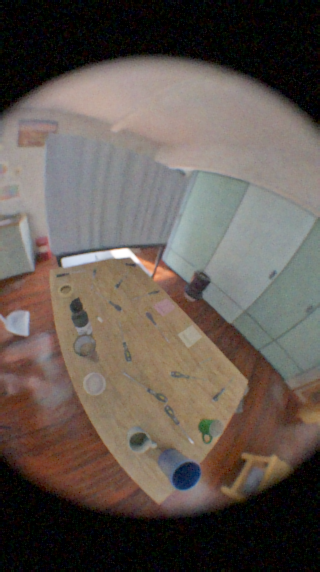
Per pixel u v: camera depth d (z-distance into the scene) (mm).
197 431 326
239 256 1571
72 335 526
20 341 843
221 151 1101
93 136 1131
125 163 636
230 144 957
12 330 845
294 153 436
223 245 1721
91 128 1003
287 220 913
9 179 800
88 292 760
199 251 2126
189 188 1871
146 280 1025
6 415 323
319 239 672
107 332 605
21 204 1190
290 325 1138
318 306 800
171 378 509
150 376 496
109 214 875
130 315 729
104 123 1026
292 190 701
